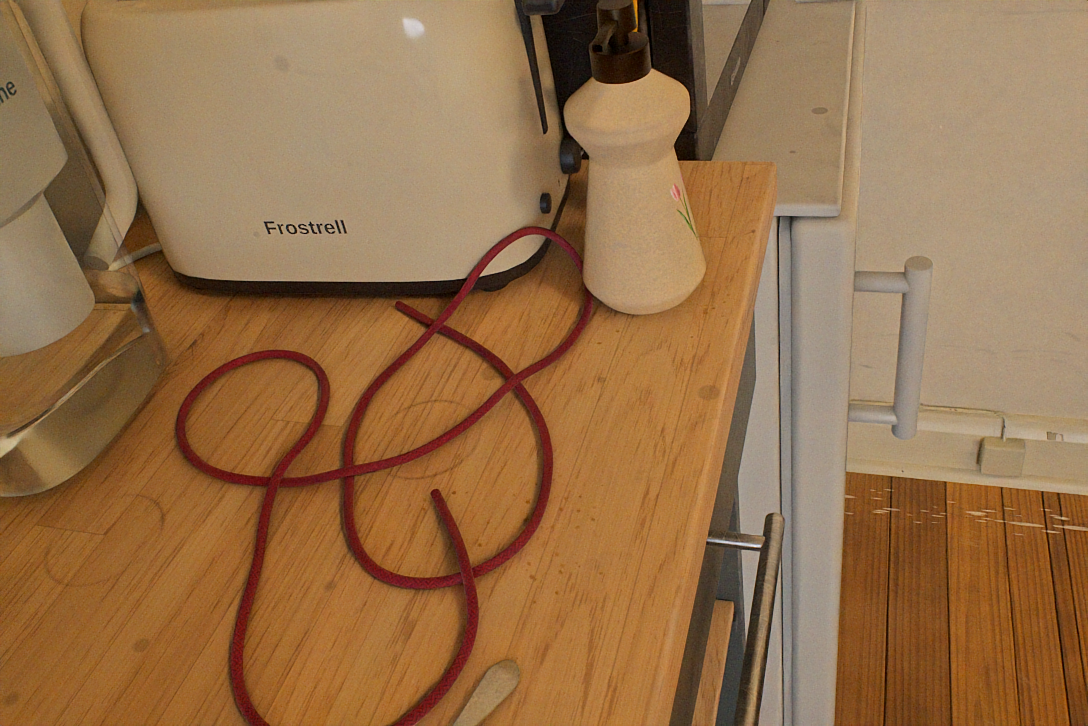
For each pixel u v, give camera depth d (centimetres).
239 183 59.3
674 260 55.7
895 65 124.7
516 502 47.7
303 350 60.0
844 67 92.6
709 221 64.9
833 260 77.6
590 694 39.1
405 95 53.7
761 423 90.1
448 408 53.9
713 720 86.7
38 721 41.8
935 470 160.3
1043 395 149.2
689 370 53.5
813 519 96.2
